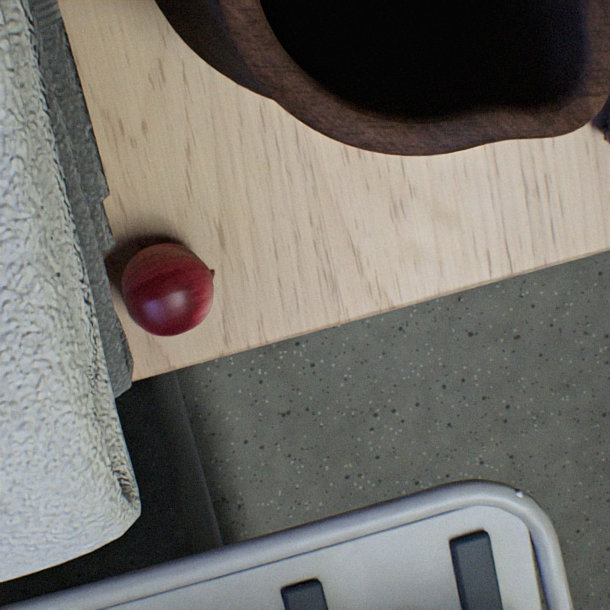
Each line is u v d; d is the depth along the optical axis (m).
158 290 0.568
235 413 1.569
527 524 0.638
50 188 0.415
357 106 0.411
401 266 0.617
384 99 0.434
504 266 0.624
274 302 0.613
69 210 0.422
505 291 1.572
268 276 0.609
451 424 1.613
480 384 1.603
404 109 0.420
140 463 1.571
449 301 1.566
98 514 0.415
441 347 1.581
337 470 1.609
